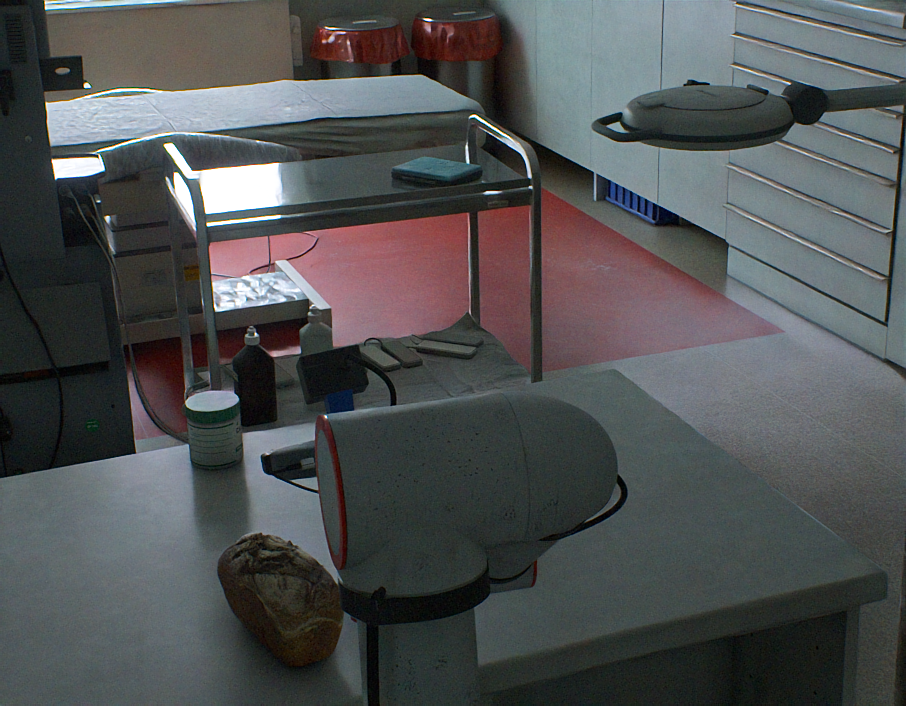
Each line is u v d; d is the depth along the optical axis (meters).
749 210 5.084
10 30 3.411
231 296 4.930
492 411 1.142
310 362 1.616
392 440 1.113
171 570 1.850
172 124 4.497
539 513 1.135
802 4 4.582
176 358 4.706
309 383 1.609
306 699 1.591
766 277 5.064
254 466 2.111
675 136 1.799
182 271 3.931
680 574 1.807
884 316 4.484
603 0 5.845
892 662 3.072
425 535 1.113
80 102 4.793
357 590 1.137
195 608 1.766
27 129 3.494
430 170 3.714
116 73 6.271
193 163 4.372
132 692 1.615
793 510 1.951
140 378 4.562
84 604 1.784
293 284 5.027
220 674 1.639
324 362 1.619
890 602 3.280
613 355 4.633
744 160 5.066
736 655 2.111
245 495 2.030
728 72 5.079
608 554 1.855
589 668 1.691
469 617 1.166
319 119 4.573
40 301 3.537
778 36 4.777
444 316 4.993
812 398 4.292
